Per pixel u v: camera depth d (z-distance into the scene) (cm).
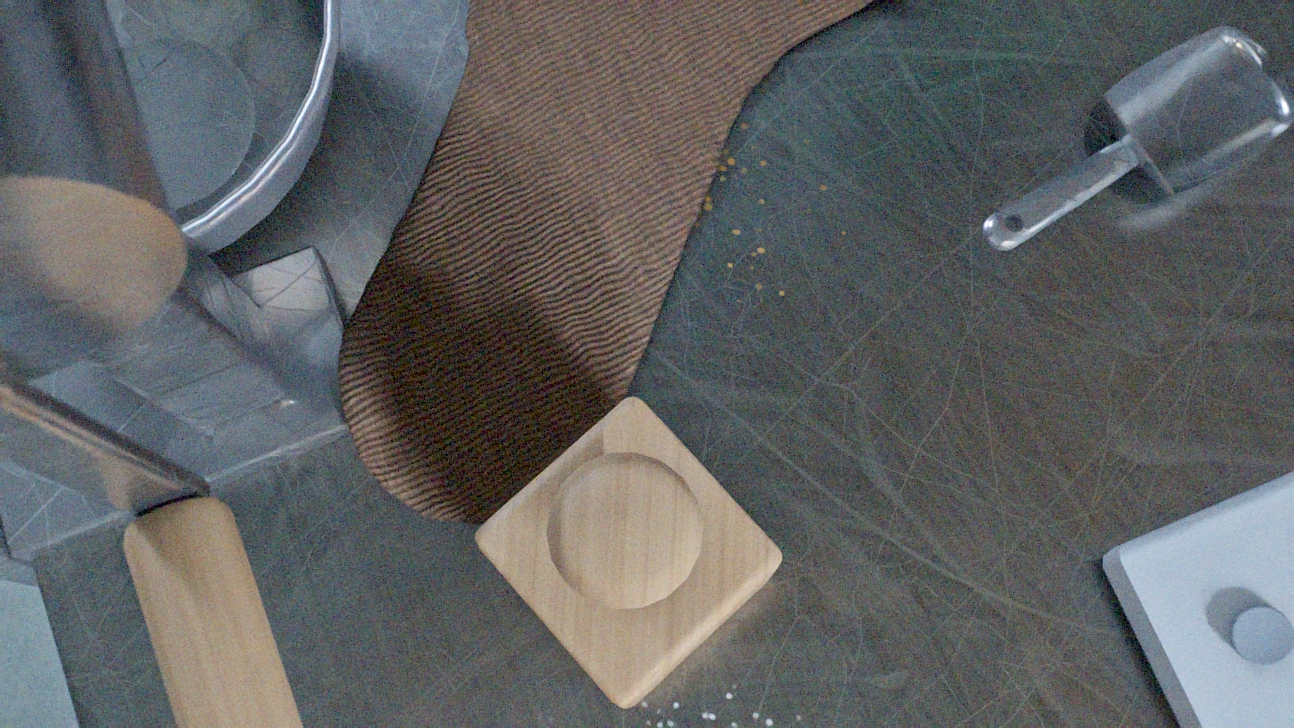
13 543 39.1
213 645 27.4
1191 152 43.2
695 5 44.3
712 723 38.9
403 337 41.2
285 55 43.2
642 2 44.4
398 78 44.2
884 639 39.5
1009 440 41.0
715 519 35.4
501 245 42.3
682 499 31.6
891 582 39.9
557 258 42.1
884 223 42.8
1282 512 36.8
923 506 40.5
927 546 40.2
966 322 42.0
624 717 39.0
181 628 27.5
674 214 42.5
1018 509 40.5
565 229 42.4
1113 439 41.0
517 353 41.4
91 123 19.8
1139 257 42.5
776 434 41.1
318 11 41.5
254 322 38.3
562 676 39.3
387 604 39.8
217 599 27.8
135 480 26.4
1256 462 40.8
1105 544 40.2
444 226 42.5
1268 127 43.2
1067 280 42.3
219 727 27.0
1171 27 44.5
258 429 40.0
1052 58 44.3
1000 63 44.2
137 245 21.4
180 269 22.7
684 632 34.7
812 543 40.2
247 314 37.7
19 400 21.0
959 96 43.9
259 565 40.1
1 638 123.4
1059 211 41.0
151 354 32.9
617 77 43.7
